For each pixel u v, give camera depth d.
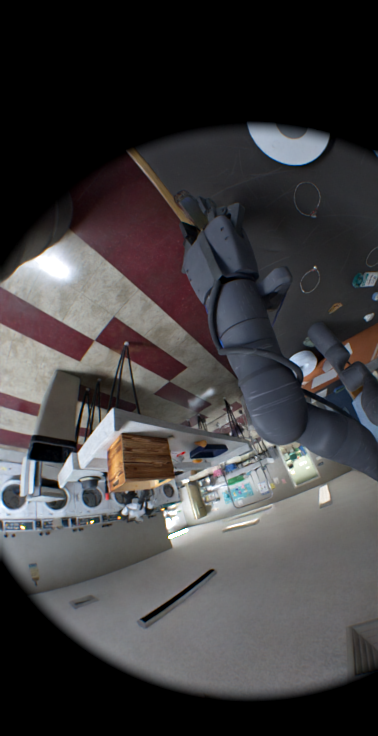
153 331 1.290
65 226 0.385
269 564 1.741
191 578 1.857
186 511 8.847
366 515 1.902
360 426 0.218
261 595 1.144
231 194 0.219
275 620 0.777
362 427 0.218
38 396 1.155
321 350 0.659
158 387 1.909
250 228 0.297
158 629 0.799
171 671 0.384
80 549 2.167
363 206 0.264
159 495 3.938
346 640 0.428
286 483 7.248
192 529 7.169
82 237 0.503
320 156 0.154
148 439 1.130
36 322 0.700
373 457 0.213
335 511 2.708
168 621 0.918
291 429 0.178
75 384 1.220
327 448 0.207
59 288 0.648
